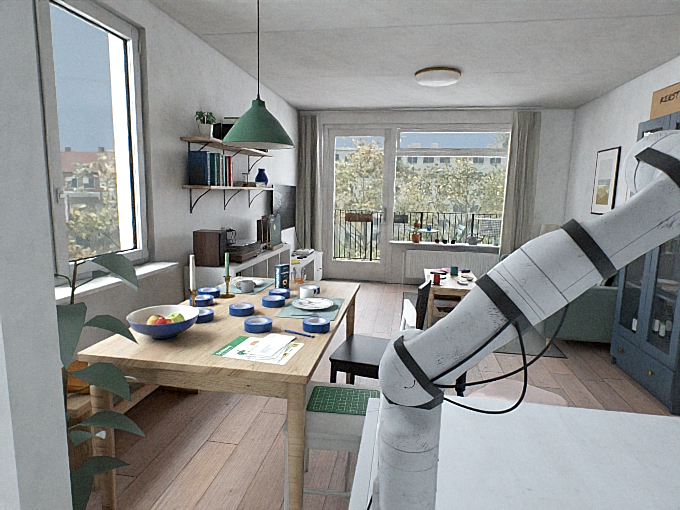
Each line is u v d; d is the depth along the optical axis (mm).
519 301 519
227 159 3280
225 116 3659
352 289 2537
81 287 2022
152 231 2719
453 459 856
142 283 2622
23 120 653
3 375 646
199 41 3165
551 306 518
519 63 3592
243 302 2055
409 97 4969
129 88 2500
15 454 666
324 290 2495
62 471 761
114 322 1084
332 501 1815
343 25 2856
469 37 3022
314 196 6073
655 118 2904
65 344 865
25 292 670
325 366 3208
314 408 1705
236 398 2688
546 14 2610
